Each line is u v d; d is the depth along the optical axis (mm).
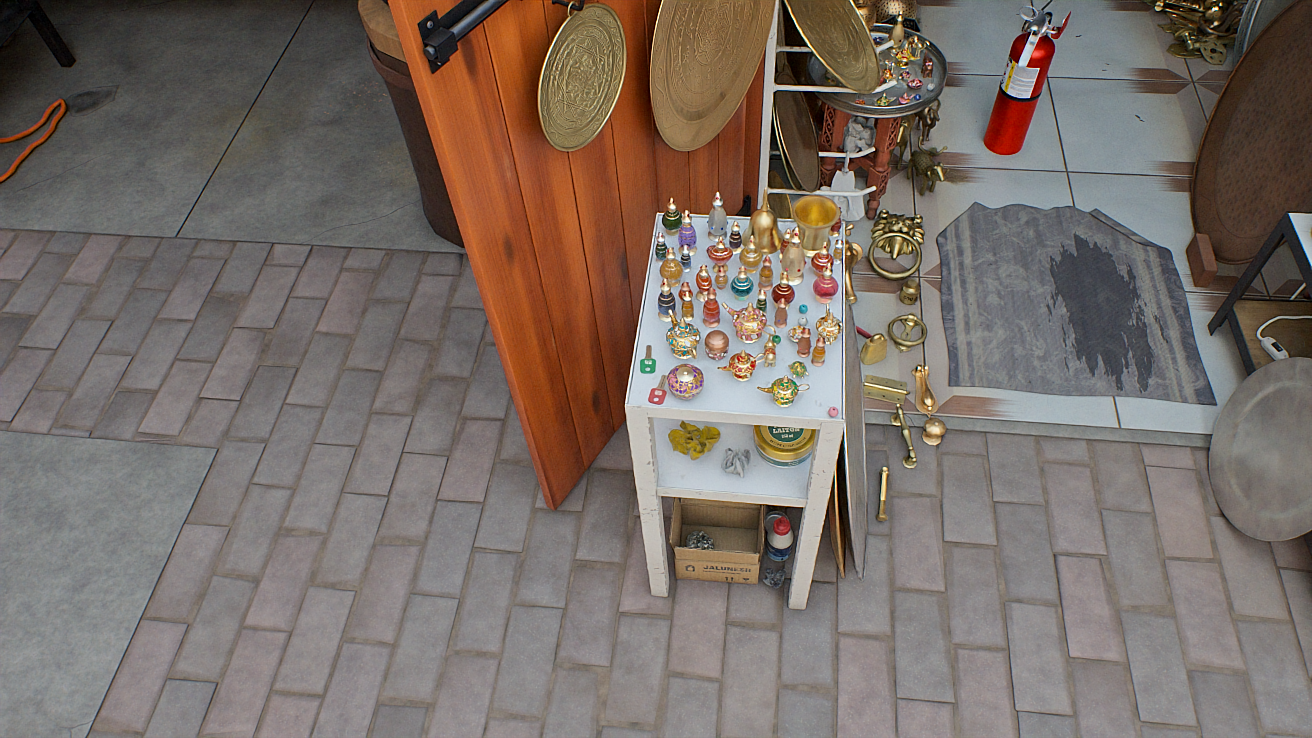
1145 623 1703
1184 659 1664
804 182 2016
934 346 2100
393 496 1939
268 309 2264
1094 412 1976
